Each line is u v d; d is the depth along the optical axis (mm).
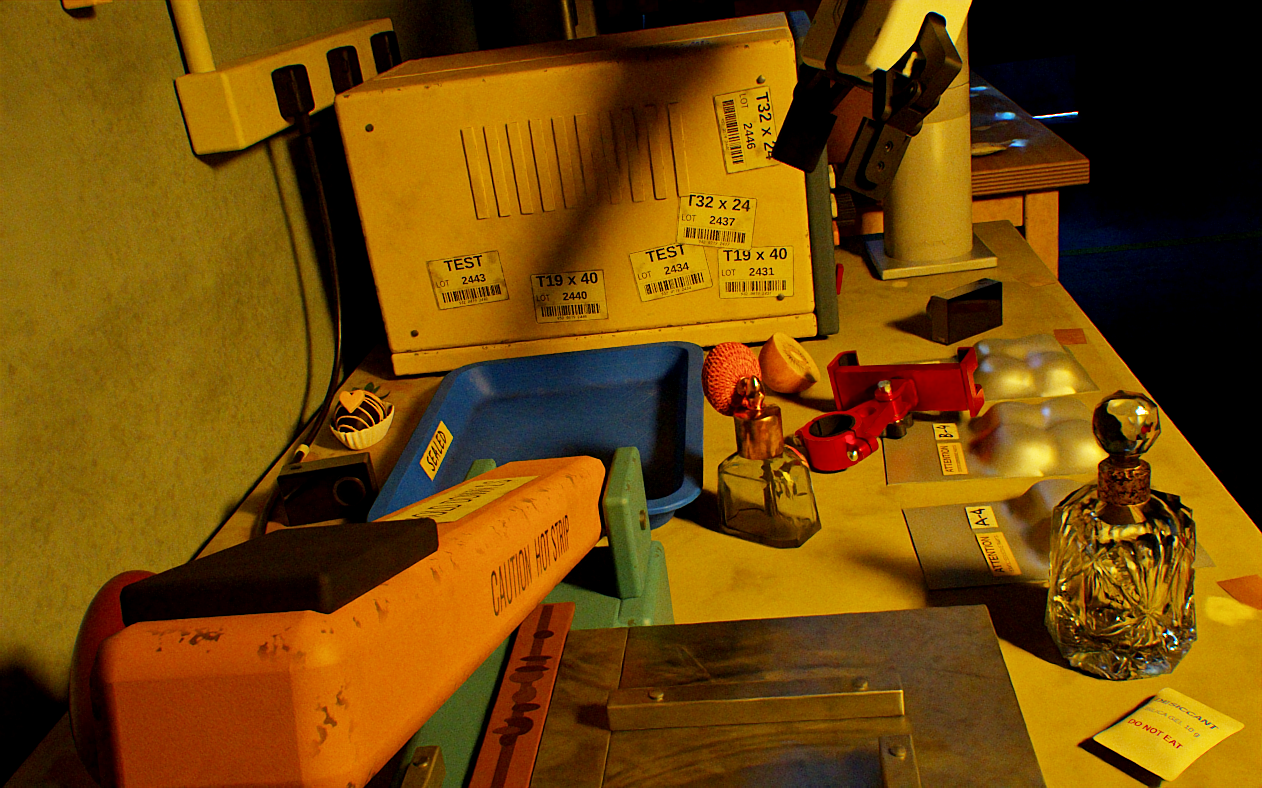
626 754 457
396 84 1039
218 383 944
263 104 967
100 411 781
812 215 1025
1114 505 570
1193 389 2639
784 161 763
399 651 273
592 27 1645
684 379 983
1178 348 2863
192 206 927
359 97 1018
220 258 966
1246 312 3018
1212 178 4238
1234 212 3824
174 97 914
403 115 1020
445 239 1062
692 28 1158
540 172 1027
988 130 1603
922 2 653
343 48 1113
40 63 749
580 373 1044
